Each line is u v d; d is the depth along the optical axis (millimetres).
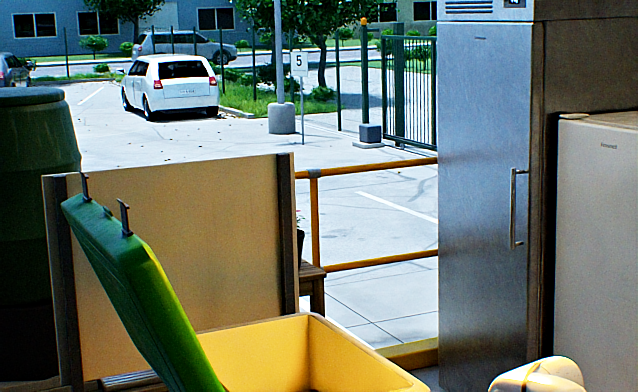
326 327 2327
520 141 3748
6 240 3389
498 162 3905
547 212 3780
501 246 3953
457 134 4174
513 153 3800
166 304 1645
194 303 2534
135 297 1637
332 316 7788
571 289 3697
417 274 8909
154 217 2446
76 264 2383
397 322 7593
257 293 2606
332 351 2310
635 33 3805
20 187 3369
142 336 1903
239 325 2353
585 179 3546
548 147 3725
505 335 4000
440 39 4217
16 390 3509
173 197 2457
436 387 4684
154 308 1637
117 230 1755
